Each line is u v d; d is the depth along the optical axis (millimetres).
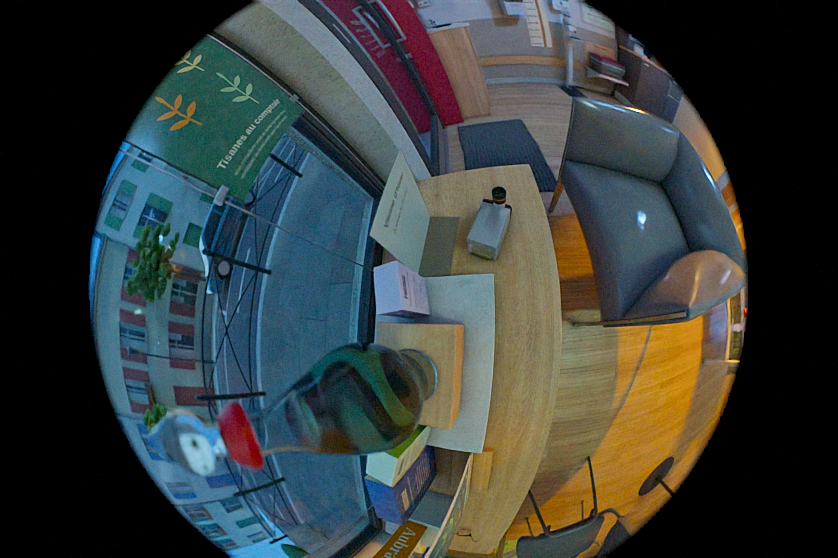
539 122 972
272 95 167
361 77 292
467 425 361
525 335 428
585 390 609
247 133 161
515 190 511
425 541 200
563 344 725
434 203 619
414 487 287
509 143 1043
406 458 264
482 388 372
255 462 54
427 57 648
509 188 520
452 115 1204
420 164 694
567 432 580
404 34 440
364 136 447
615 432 420
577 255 769
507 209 430
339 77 233
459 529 285
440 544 96
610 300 392
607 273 404
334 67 200
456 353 334
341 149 441
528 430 356
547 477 519
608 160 332
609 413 491
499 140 1082
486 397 363
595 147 328
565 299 765
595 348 640
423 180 663
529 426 359
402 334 380
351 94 293
